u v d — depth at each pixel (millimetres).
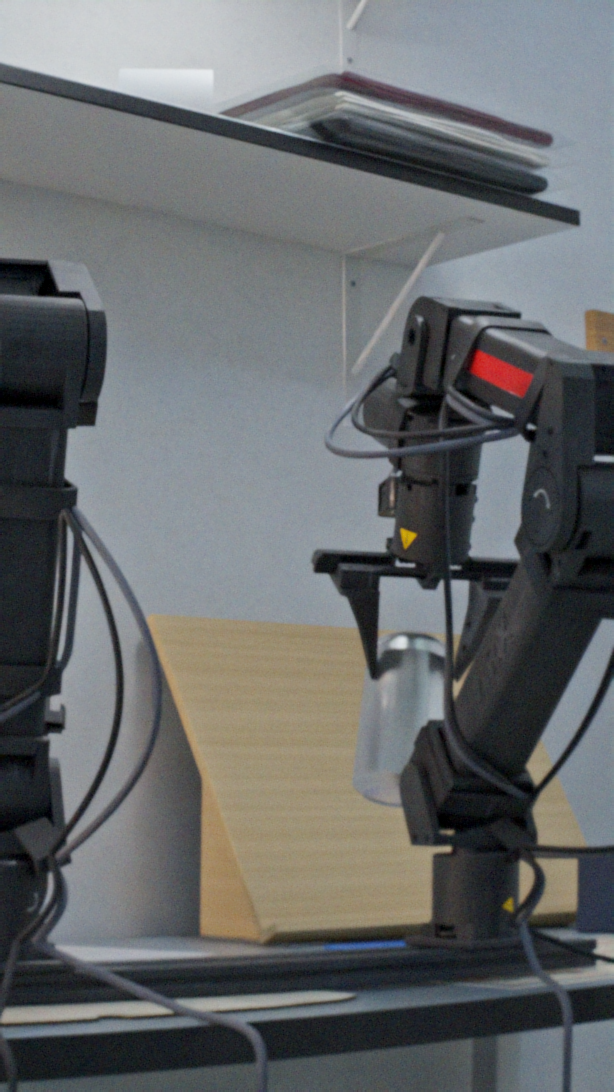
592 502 1263
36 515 1207
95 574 1186
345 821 1835
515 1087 1986
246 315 2031
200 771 1792
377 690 1553
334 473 2066
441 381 1479
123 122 1723
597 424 1300
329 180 1875
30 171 1862
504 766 1403
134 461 1923
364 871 1806
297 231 2047
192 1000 1236
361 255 2121
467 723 1394
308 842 1793
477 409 1377
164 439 1948
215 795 1772
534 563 1314
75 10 1967
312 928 1705
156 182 1891
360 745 1543
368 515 2084
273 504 2013
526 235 2045
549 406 1285
